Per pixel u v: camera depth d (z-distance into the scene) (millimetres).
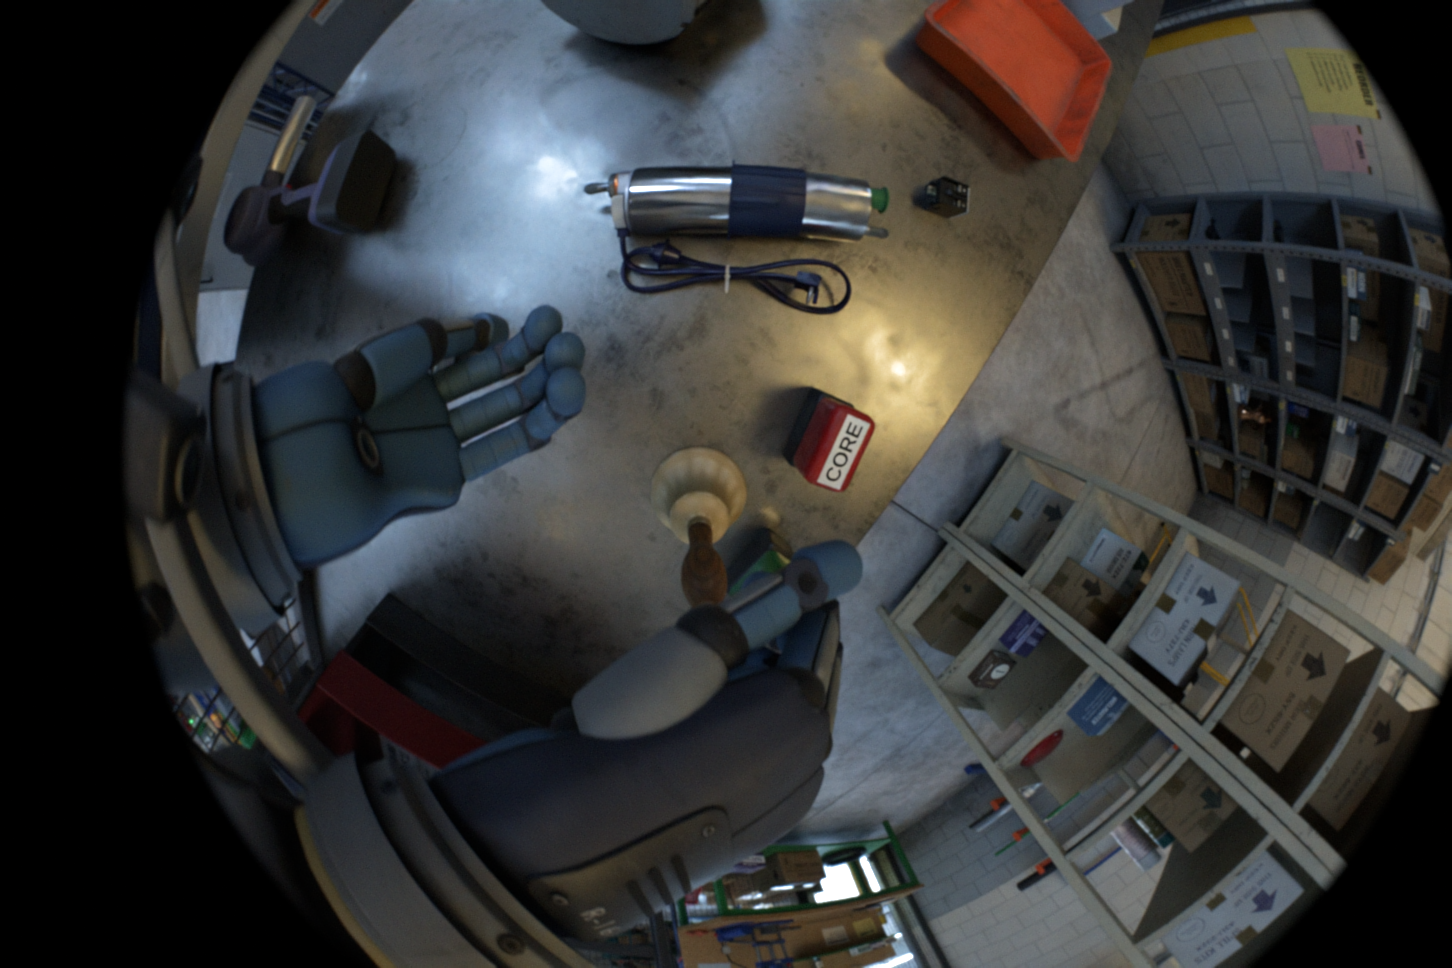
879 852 3002
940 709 2152
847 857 2453
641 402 294
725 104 235
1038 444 1674
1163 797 434
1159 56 548
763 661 138
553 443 282
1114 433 1849
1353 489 838
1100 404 1744
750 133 249
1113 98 306
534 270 239
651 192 206
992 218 322
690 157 245
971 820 2617
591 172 227
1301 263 587
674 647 73
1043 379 1576
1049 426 1665
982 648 1203
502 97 174
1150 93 760
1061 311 1504
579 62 185
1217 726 607
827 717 76
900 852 2354
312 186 89
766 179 218
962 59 231
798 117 253
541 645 327
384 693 175
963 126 285
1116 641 795
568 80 189
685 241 266
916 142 282
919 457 375
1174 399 2009
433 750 175
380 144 122
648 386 292
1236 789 257
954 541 1536
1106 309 1585
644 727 56
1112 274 1540
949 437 1517
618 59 195
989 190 312
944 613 1516
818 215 236
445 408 110
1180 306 1417
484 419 122
